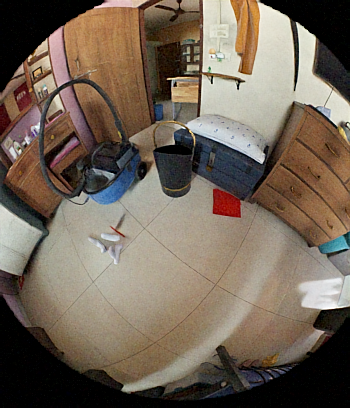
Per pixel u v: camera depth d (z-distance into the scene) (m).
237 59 0.402
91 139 1.099
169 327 0.392
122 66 0.659
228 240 0.709
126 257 0.649
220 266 0.618
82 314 0.328
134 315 0.426
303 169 0.386
